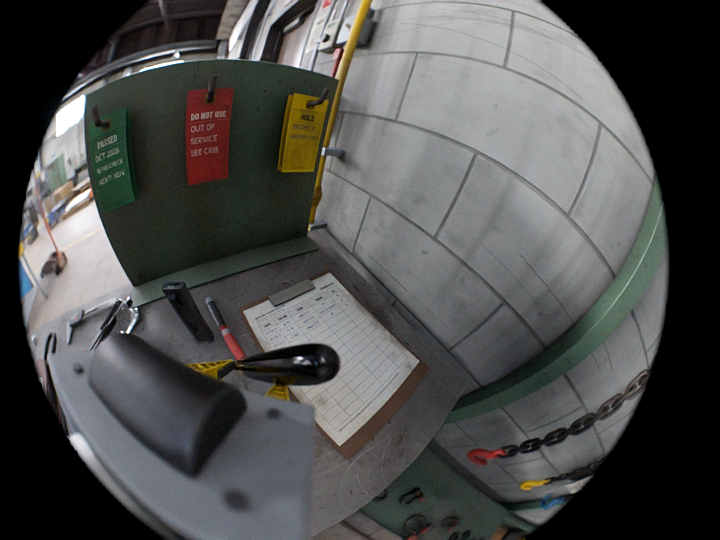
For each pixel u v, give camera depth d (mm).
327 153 470
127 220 175
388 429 215
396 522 181
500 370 287
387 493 286
